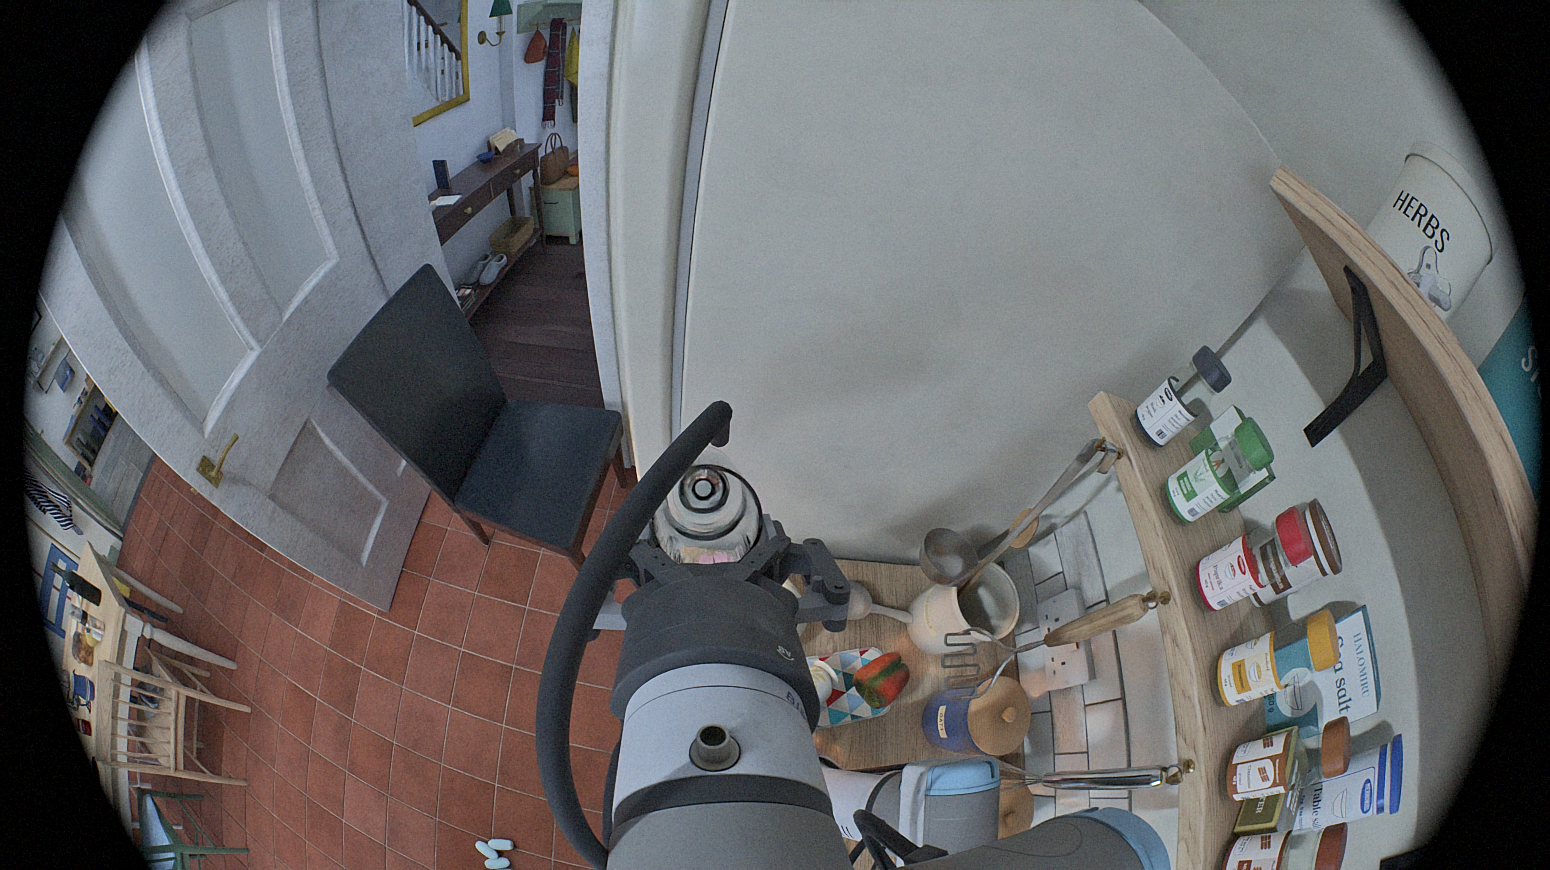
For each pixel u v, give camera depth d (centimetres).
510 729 106.1
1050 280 28.9
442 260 128.6
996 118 19.6
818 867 6.1
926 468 52.6
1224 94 11.7
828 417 45.3
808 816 7.5
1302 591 19.6
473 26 106.5
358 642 100.2
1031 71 16.4
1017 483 54.9
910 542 72.4
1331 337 17.9
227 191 24.4
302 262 57.9
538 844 85.0
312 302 65.1
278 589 92.3
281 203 43.1
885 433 47.1
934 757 56.3
